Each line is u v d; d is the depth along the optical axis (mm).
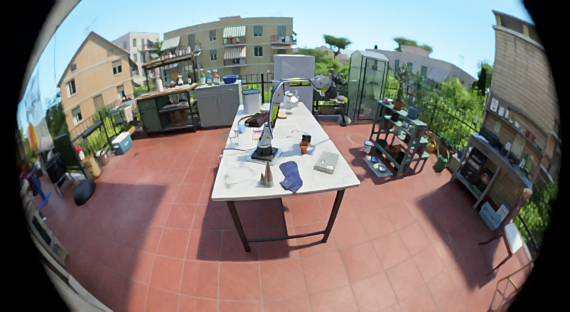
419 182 1888
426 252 1030
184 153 2437
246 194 808
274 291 929
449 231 1137
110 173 1793
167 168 2083
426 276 824
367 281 945
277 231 1408
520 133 591
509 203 743
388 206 1603
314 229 1428
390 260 1066
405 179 1966
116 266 708
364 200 1709
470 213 1228
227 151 1138
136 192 1593
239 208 1617
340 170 980
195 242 1217
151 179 1846
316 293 912
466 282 547
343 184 876
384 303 744
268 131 995
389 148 2330
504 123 942
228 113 3137
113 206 1293
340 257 1168
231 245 1250
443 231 1165
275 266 1114
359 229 1395
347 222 1477
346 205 1664
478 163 1352
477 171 1365
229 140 1271
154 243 1095
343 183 883
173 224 1334
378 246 1210
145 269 837
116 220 1147
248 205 1659
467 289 474
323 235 1285
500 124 1025
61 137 1024
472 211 1240
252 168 987
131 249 944
